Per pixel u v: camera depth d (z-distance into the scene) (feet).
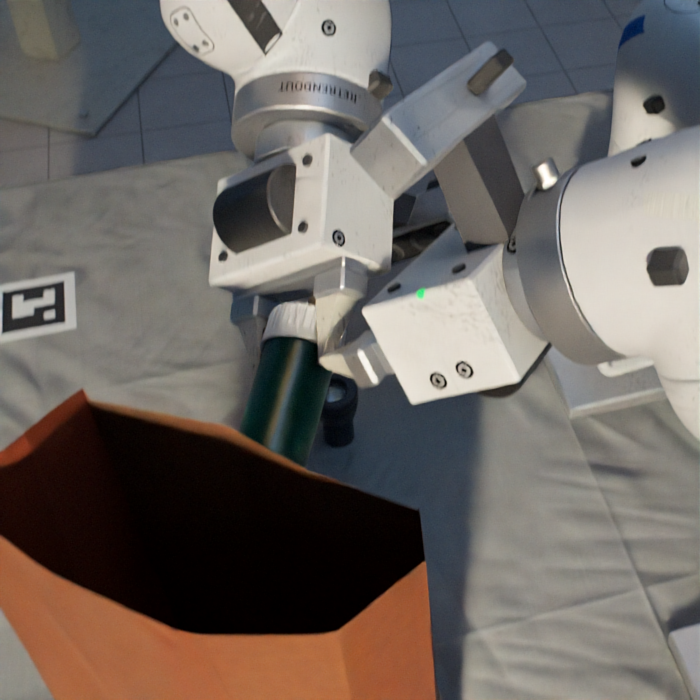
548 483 2.660
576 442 2.747
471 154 1.400
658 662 2.341
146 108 8.347
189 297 3.087
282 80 1.773
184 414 2.795
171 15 1.751
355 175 1.741
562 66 8.809
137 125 8.196
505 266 1.427
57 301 3.068
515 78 1.515
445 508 2.606
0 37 8.931
